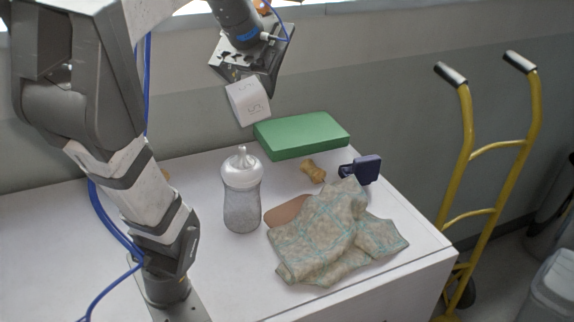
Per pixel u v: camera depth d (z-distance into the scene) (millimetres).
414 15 1005
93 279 653
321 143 843
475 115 1343
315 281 658
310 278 669
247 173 675
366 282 682
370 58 1019
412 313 803
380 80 1074
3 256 677
